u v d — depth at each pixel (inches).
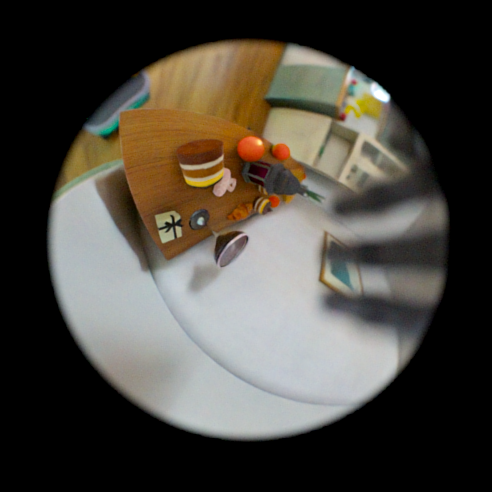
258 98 18.74
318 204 53.33
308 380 3.69
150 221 6.57
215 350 6.25
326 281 14.68
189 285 10.49
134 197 4.33
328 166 37.36
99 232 2.04
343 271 18.03
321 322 9.85
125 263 4.24
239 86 11.12
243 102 18.35
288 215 30.09
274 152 11.97
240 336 7.92
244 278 13.12
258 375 4.75
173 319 6.42
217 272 12.77
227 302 10.40
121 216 5.93
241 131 7.30
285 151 11.24
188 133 4.43
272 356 6.55
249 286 12.47
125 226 6.52
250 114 24.91
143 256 9.26
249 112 23.79
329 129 21.91
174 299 8.71
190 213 10.10
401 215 16.62
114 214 4.35
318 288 14.10
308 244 22.09
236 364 5.52
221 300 10.39
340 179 28.98
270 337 8.24
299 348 7.25
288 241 20.91
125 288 2.95
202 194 9.85
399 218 18.17
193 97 9.01
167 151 4.35
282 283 13.74
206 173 5.57
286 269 15.69
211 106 14.70
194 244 13.63
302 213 35.23
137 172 3.55
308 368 5.05
